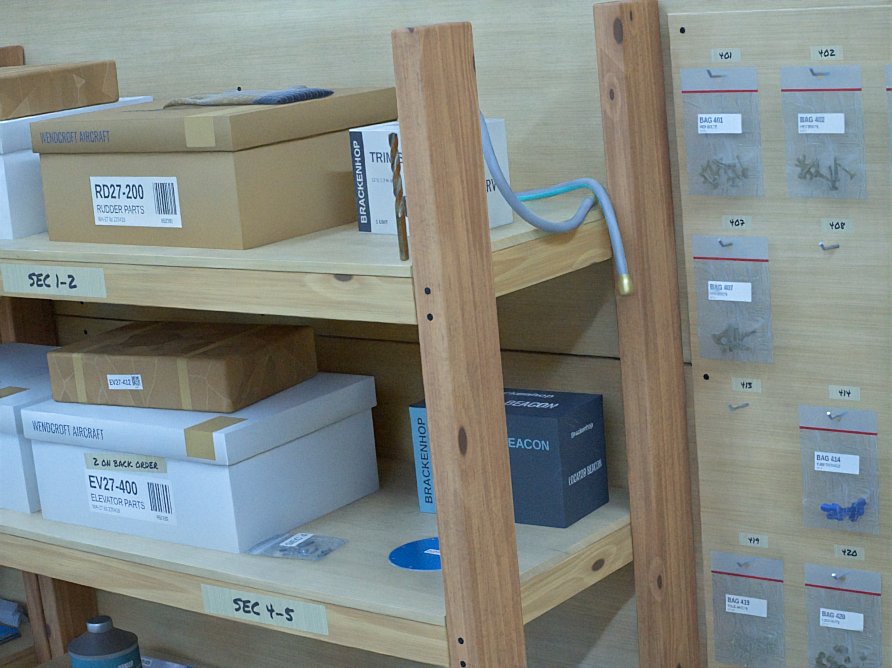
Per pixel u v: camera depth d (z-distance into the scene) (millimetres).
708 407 2155
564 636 2387
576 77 2185
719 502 2174
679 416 2171
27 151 2297
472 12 2259
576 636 2374
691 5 2066
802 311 2048
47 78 2324
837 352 2031
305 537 2141
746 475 2142
